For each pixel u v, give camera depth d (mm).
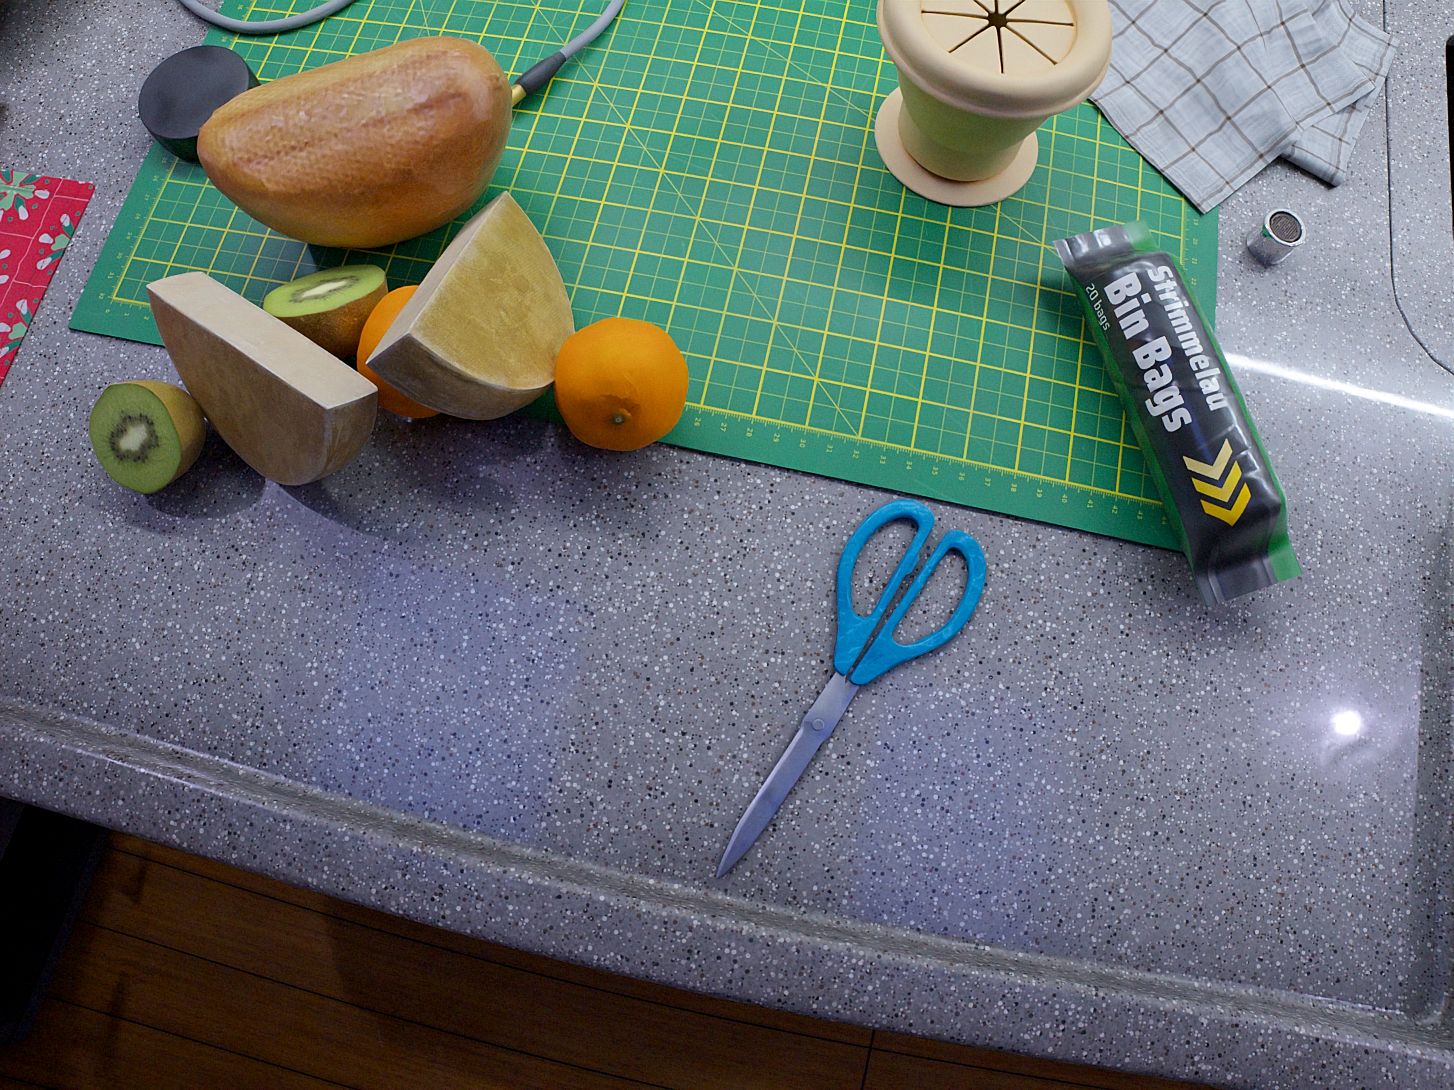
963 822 364
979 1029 316
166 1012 1162
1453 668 376
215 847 332
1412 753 368
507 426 408
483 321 339
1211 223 433
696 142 443
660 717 375
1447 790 363
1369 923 350
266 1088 1138
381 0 471
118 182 445
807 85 453
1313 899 353
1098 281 380
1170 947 349
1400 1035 322
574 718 375
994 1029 316
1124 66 456
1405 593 387
